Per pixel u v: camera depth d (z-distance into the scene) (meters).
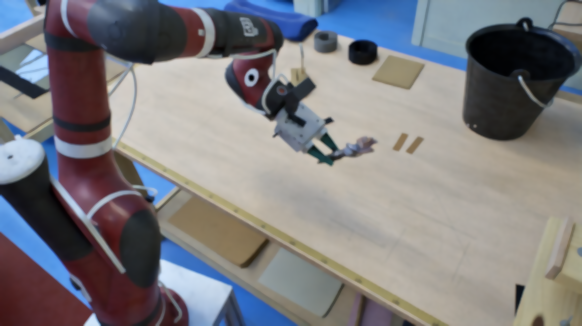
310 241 1.122
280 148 1.372
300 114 1.039
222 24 0.773
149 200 0.884
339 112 1.479
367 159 1.315
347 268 1.059
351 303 1.666
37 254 2.152
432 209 1.169
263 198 1.233
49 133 2.522
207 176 1.306
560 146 1.304
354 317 1.623
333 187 1.245
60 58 0.733
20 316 1.927
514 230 1.108
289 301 1.687
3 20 3.983
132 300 0.819
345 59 1.704
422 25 3.132
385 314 1.623
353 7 3.756
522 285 1.001
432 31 3.134
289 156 1.345
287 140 1.035
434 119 1.424
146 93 1.626
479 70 1.200
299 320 1.663
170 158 1.371
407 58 1.682
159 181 2.448
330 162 1.018
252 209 1.207
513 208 1.156
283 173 1.296
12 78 2.818
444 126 1.397
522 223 1.121
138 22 0.621
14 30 2.148
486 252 1.068
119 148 1.419
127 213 0.802
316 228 1.149
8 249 2.184
